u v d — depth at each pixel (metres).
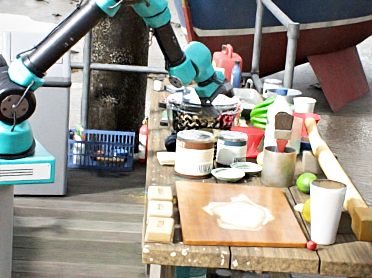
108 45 6.236
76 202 5.243
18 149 2.894
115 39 6.219
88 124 6.409
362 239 2.345
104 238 4.729
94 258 4.467
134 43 6.267
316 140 3.112
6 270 3.156
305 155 3.050
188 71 2.966
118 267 4.378
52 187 5.284
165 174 2.940
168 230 2.354
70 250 4.549
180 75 2.963
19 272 4.254
